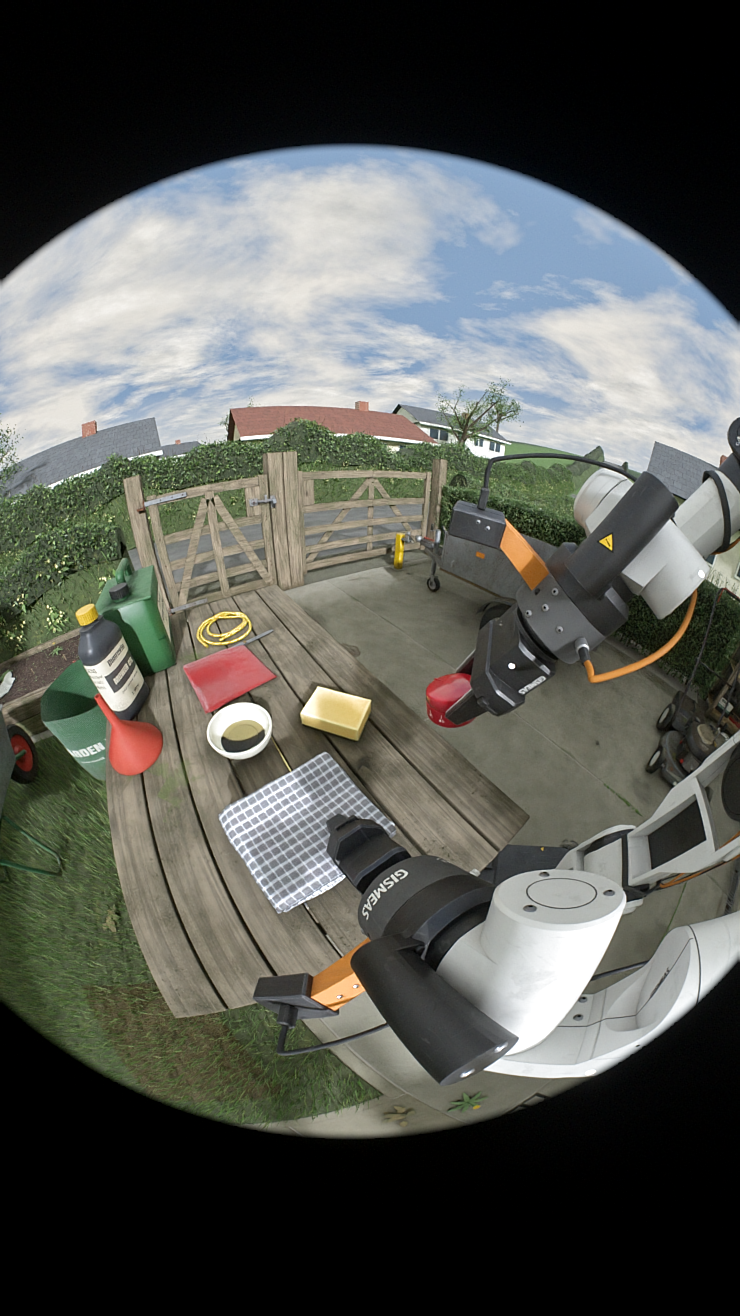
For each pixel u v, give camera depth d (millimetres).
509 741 1286
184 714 493
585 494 158
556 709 1435
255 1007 342
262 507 2136
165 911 205
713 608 937
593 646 187
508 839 303
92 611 369
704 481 155
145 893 217
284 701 534
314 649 670
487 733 1340
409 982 61
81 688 1107
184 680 571
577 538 2030
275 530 2330
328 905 248
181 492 1721
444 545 2020
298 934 213
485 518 186
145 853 266
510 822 325
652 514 99
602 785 977
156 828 303
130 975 298
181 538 1900
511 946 55
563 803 955
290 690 559
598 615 164
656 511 96
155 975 120
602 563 135
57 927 296
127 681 453
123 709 444
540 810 953
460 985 58
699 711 1016
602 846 315
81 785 919
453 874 138
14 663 1283
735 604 833
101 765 920
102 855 674
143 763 380
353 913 239
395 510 3082
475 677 252
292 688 571
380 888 147
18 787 762
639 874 199
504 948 56
